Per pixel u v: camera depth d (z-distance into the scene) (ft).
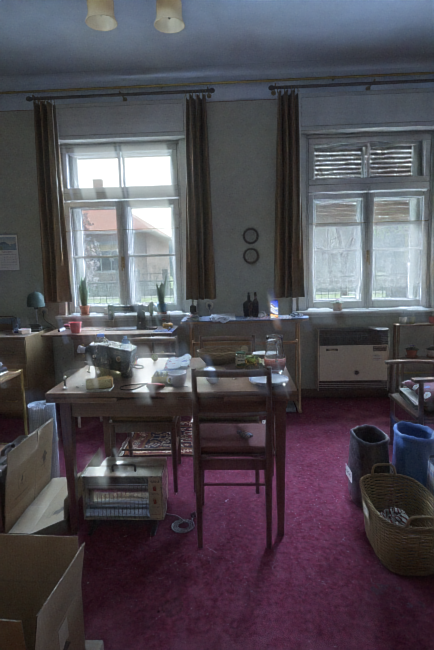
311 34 12.082
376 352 14.064
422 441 7.853
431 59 13.615
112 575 6.627
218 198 14.511
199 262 14.248
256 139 14.228
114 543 7.394
